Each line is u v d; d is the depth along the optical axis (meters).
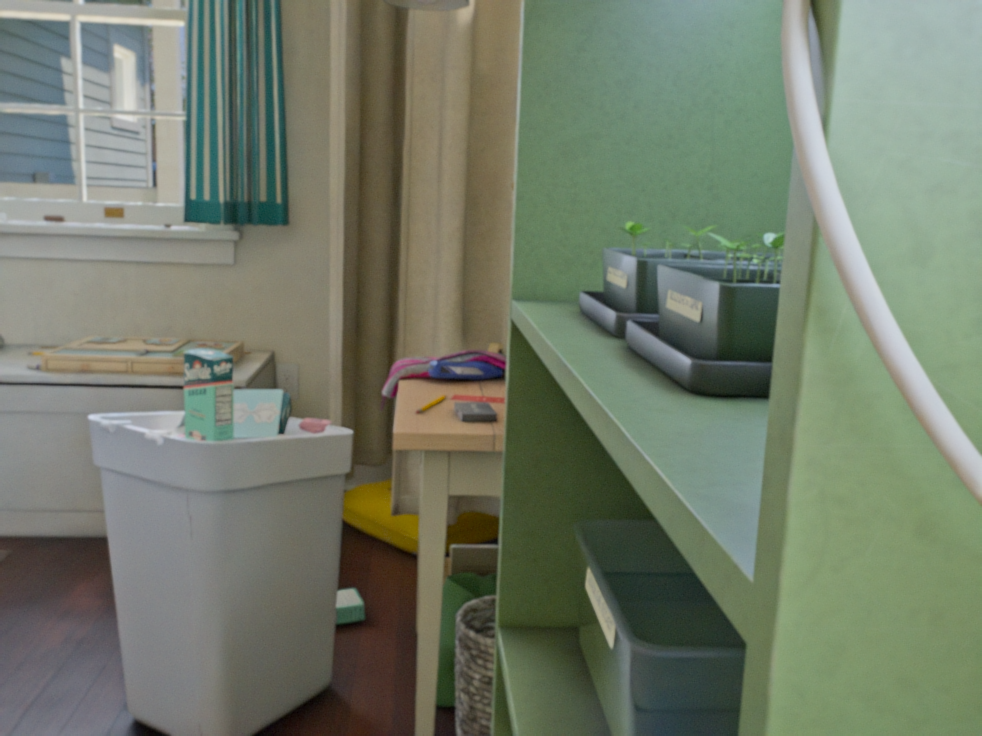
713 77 0.869
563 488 0.931
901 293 0.212
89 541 2.557
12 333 2.934
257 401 1.751
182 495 1.500
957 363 0.216
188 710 1.604
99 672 1.878
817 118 0.204
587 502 0.936
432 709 1.566
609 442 0.427
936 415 0.197
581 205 0.882
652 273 0.664
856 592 0.225
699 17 0.858
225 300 2.962
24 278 2.907
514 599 0.949
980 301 0.214
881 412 0.217
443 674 1.790
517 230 0.882
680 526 0.310
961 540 0.224
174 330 2.968
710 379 0.470
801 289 0.214
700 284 0.512
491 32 2.305
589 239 0.888
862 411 0.217
